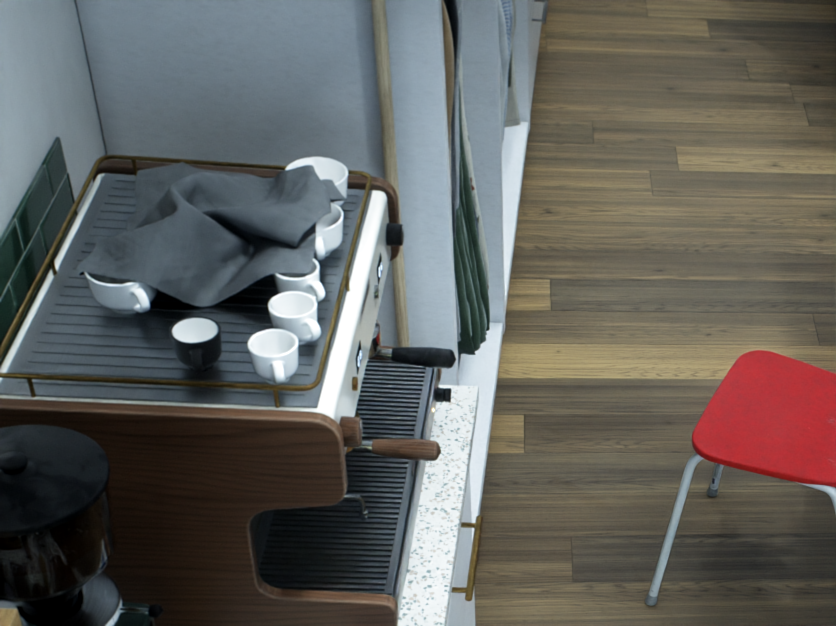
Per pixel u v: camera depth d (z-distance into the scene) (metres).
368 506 2.556
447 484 2.778
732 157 5.535
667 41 6.126
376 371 2.809
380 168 2.927
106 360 2.233
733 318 4.833
